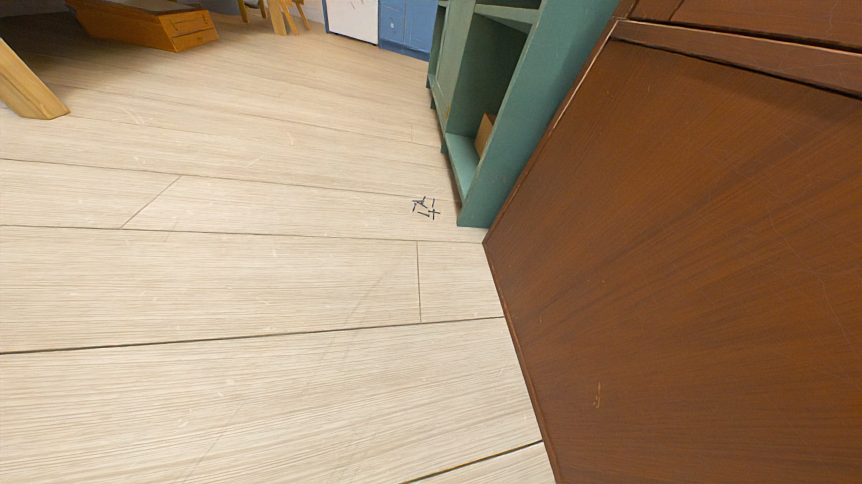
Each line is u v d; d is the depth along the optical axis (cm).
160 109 64.0
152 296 33.3
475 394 36.8
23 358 25.2
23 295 28.9
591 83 29.6
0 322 26.5
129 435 24.0
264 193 53.3
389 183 69.7
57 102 51.0
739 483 15.5
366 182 66.9
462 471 30.0
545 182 37.9
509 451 33.5
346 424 30.0
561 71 36.1
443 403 34.7
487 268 56.7
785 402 13.9
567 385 31.1
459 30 75.9
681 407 19.0
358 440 29.3
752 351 15.3
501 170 50.6
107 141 50.7
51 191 39.3
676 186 20.1
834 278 12.5
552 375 34.1
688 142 19.4
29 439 21.7
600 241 27.4
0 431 21.4
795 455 13.3
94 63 71.0
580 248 30.2
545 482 31.5
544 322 36.4
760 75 15.5
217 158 56.9
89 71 67.3
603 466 25.4
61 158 44.4
